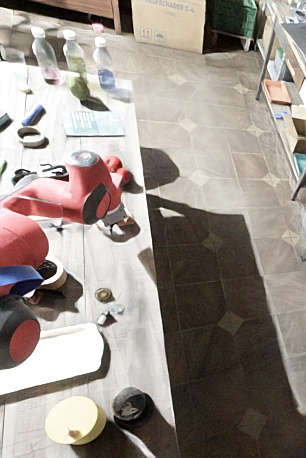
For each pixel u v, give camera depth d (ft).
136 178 4.261
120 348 3.230
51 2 8.237
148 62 9.180
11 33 7.921
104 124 4.475
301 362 6.452
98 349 3.099
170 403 3.153
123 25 9.582
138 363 3.222
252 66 10.954
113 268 3.588
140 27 9.122
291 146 8.438
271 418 5.745
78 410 2.515
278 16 7.815
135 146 4.509
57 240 3.521
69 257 3.480
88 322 3.241
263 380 6.017
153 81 8.875
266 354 6.278
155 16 9.000
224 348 6.048
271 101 9.150
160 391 3.172
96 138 4.343
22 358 1.703
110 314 3.349
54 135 4.138
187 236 6.919
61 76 4.646
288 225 8.081
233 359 6.008
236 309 6.510
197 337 5.971
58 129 4.202
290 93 9.807
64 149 4.092
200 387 5.580
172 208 7.123
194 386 5.554
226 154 8.513
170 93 8.883
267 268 7.245
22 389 2.809
